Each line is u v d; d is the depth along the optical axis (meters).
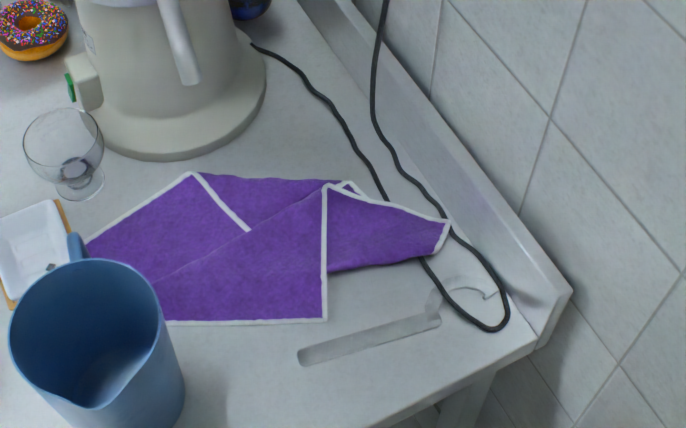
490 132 0.943
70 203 1.044
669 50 0.619
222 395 0.905
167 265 0.992
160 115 1.048
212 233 1.017
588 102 0.744
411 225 1.018
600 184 0.780
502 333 0.948
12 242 0.985
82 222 1.028
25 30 1.195
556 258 0.919
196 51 0.993
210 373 0.919
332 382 0.914
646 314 0.795
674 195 0.684
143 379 0.743
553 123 0.813
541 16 0.757
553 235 0.905
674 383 0.796
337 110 1.130
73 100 1.064
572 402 1.030
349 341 0.935
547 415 1.120
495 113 0.914
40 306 0.793
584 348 0.943
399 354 0.933
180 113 1.052
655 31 0.625
